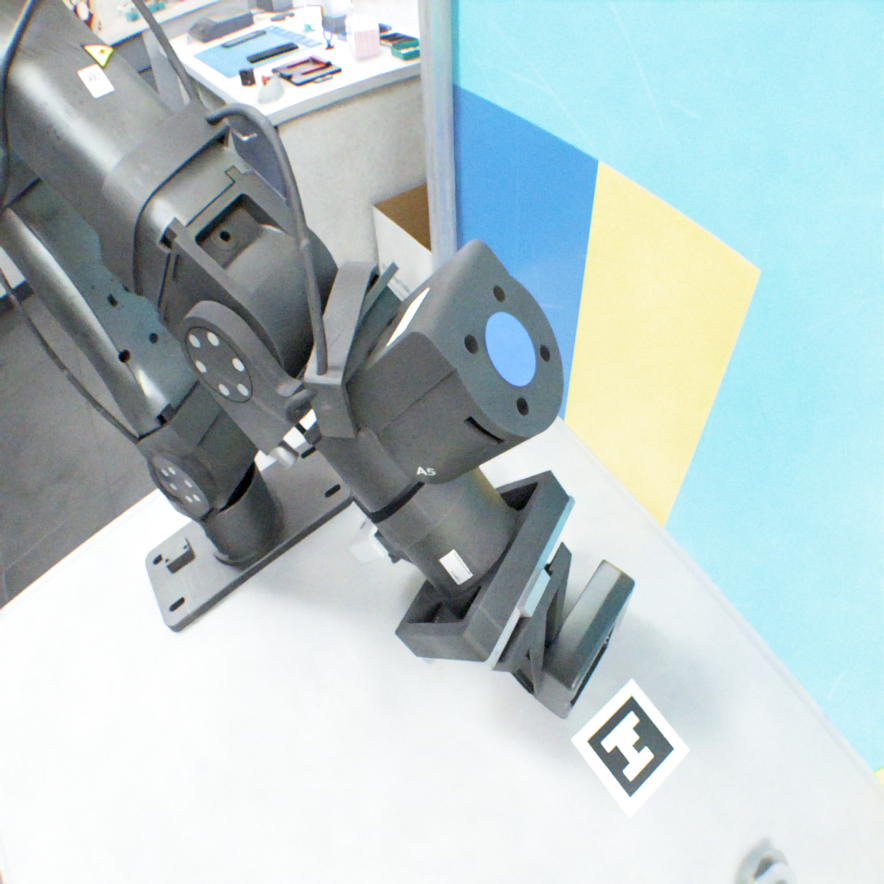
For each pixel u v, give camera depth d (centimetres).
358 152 123.7
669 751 36.5
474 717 37.5
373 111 118.8
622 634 40.8
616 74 27.4
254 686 37.9
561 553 29.8
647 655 40.0
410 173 138.0
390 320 23.1
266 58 123.7
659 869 32.7
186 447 29.9
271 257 20.3
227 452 32.3
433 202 47.4
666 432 39.7
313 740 36.2
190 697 37.1
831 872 31.9
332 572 42.7
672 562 43.9
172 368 29.1
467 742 36.7
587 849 33.3
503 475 47.6
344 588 42.0
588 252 37.3
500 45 33.0
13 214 20.8
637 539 44.8
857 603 31.0
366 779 35.2
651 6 23.2
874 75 16.8
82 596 40.6
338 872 32.1
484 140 39.9
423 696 38.1
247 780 34.6
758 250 26.3
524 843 33.5
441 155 43.2
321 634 40.1
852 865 32.1
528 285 45.1
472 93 38.0
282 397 20.9
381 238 139.4
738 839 33.4
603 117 29.9
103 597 40.7
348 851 32.8
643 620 41.4
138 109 17.5
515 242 43.6
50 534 141.2
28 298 204.8
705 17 21.3
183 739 35.6
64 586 40.9
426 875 32.3
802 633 36.5
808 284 24.7
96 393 170.6
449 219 48.6
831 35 17.3
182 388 29.6
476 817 34.2
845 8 16.1
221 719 36.5
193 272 18.7
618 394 42.4
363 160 126.1
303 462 46.6
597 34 26.8
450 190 46.3
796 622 36.6
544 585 28.1
